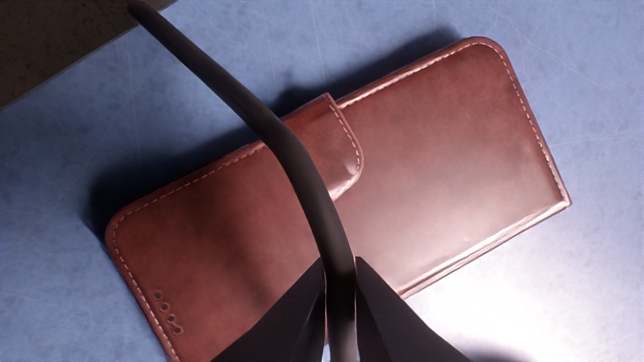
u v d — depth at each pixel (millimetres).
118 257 166
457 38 200
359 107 176
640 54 213
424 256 182
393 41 196
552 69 207
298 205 174
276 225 173
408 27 197
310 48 191
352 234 178
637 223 217
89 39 970
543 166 188
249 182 171
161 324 169
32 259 179
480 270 207
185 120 185
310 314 95
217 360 79
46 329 181
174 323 170
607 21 210
